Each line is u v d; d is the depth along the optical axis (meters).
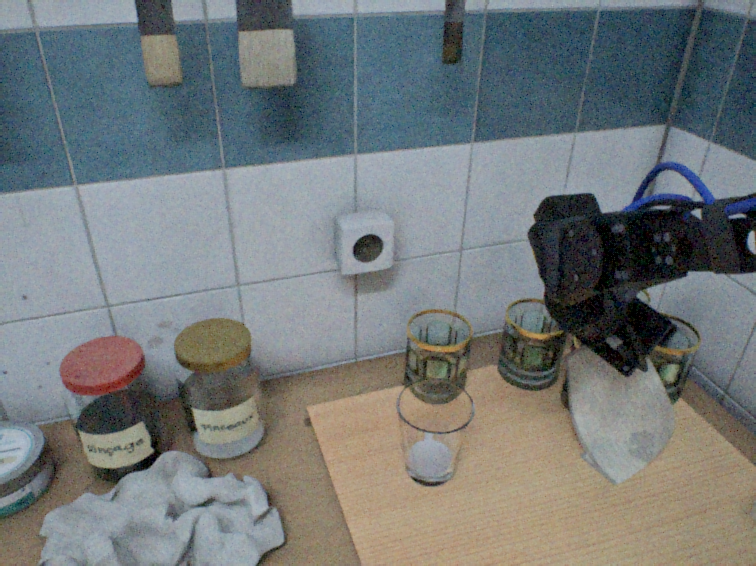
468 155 0.740
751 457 0.709
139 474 0.656
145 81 0.578
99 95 0.571
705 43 0.739
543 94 0.730
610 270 0.453
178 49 0.523
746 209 0.326
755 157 0.700
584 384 0.708
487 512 0.637
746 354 0.757
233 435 0.674
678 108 0.797
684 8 0.732
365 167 0.703
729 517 0.633
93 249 0.648
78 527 0.590
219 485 0.606
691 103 0.775
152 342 0.730
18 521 0.619
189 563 0.561
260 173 0.665
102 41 0.548
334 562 0.589
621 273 0.440
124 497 0.647
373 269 0.735
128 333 0.713
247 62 0.545
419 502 0.647
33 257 0.630
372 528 0.619
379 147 0.696
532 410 0.770
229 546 0.580
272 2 0.526
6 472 0.612
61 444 0.711
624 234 0.432
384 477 0.675
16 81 0.542
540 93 0.728
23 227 0.611
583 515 0.635
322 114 0.653
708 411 0.775
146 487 0.659
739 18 0.688
